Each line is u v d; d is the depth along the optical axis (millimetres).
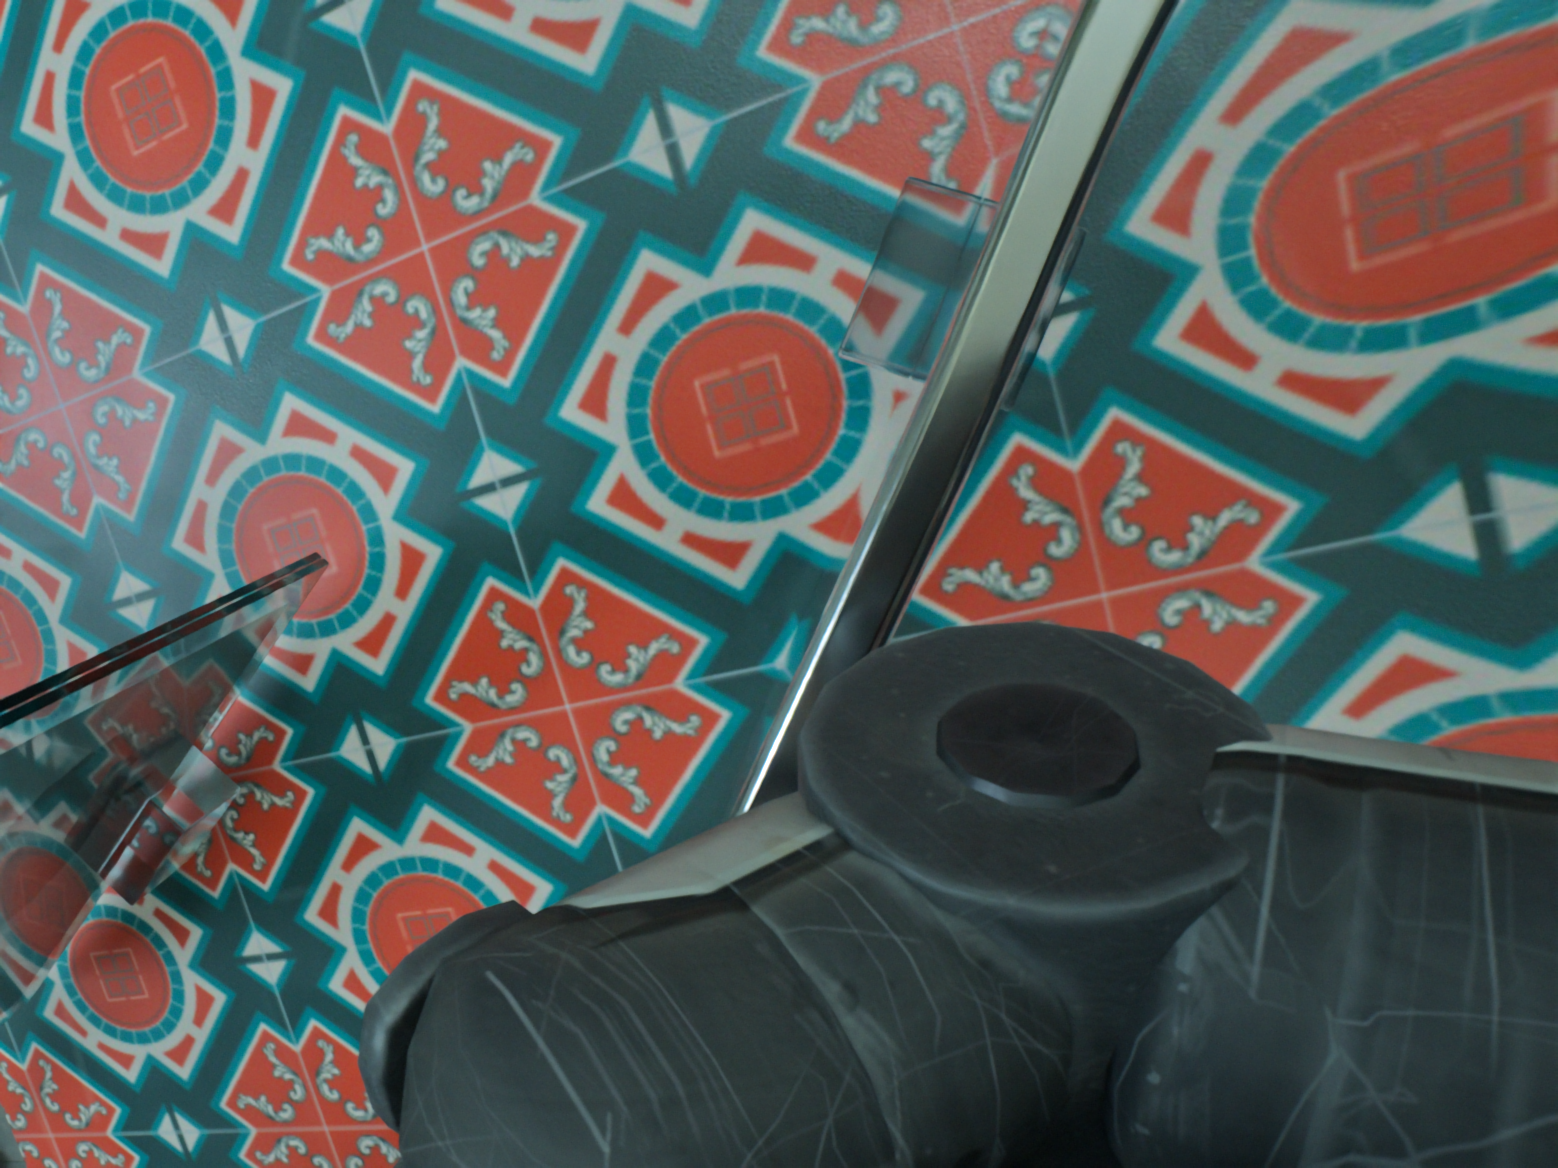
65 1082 369
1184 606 207
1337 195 183
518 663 265
